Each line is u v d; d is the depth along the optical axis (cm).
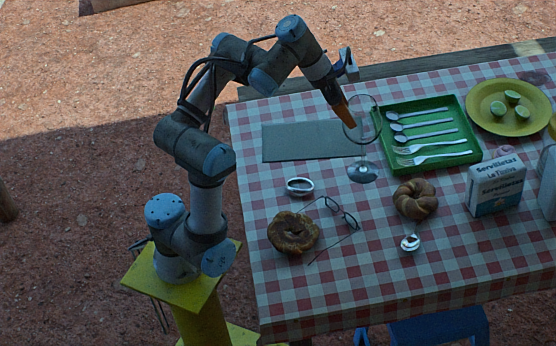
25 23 377.2
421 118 190.5
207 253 153.2
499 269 156.4
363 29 343.1
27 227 277.7
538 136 182.6
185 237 154.8
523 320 229.2
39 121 320.6
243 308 244.1
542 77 197.7
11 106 330.2
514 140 182.5
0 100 333.7
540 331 225.9
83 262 263.7
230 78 150.8
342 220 170.4
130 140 305.9
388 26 343.0
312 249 165.5
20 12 385.9
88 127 314.4
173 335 239.4
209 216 150.0
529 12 341.7
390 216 169.7
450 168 178.1
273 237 163.5
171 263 168.1
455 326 181.7
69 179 293.5
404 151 182.9
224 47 150.0
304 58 148.8
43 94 333.4
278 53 144.8
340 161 183.3
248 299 246.4
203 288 170.3
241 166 185.4
